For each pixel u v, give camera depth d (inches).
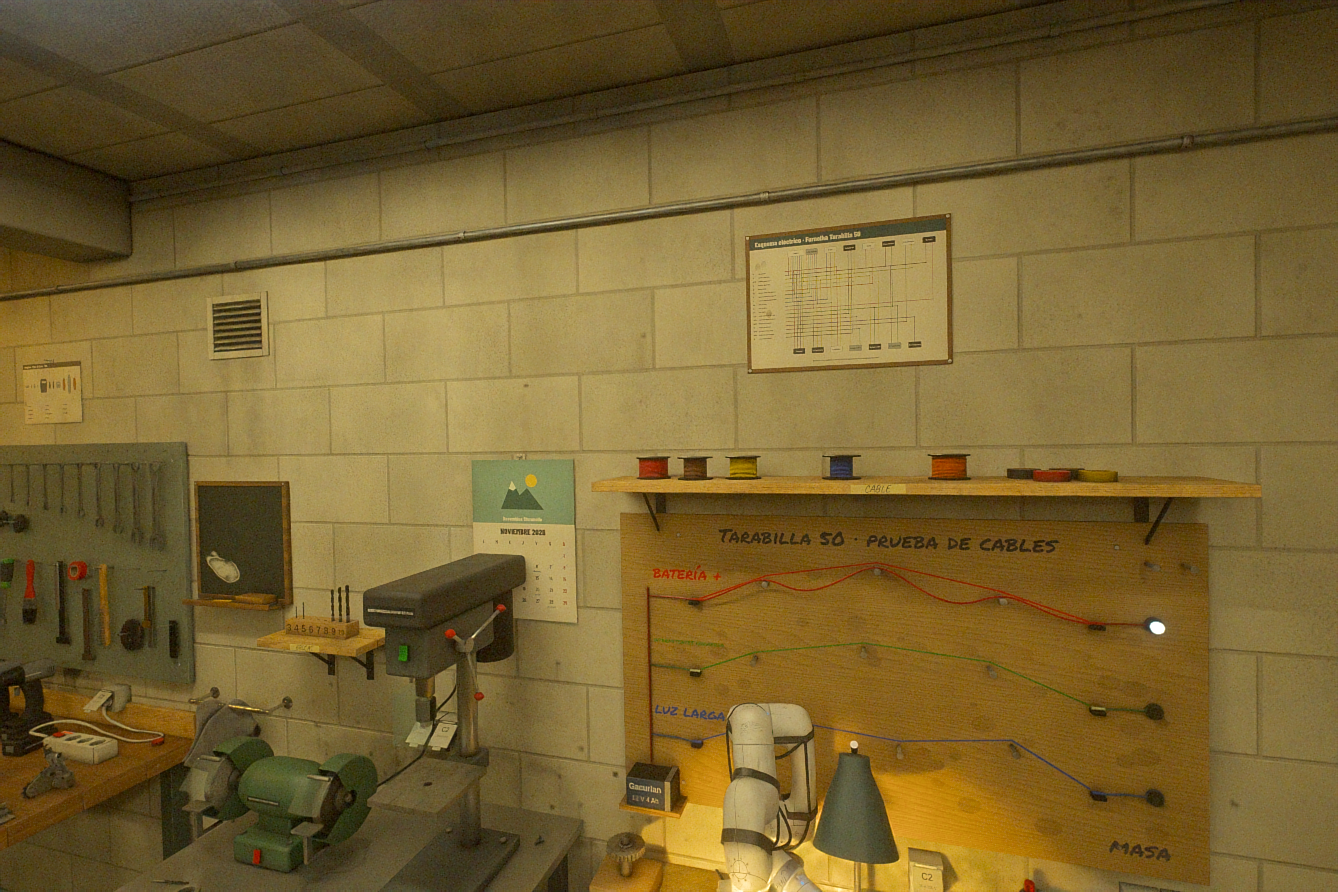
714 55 57.23
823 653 56.75
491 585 58.71
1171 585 48.84
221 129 68.90
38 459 87.33
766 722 48.19
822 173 56.71
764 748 47.28
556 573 65.15
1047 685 51.52
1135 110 49.60
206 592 79.37
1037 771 51.89
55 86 59.98
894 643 54.94
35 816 64.91
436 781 54.65
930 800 54.38
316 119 67.18
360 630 71.91
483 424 67.66
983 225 52.97
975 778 53.28
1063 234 51.26
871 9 51.40
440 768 56.77
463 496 68.61
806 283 57.18
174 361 80.88
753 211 58.62
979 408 53.38
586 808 65.12
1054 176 51.35
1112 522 49.91
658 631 61.34
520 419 66.32
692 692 60.47
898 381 55.23
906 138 54.58
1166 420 49.48
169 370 81.18
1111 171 50.17
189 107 64.24
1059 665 51.23
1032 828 52.09
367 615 50.91
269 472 76.63
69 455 85.43
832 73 55.64
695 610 60.19
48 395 87.88
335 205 72.77
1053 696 51.41
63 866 89.57
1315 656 47.07
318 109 65.15
